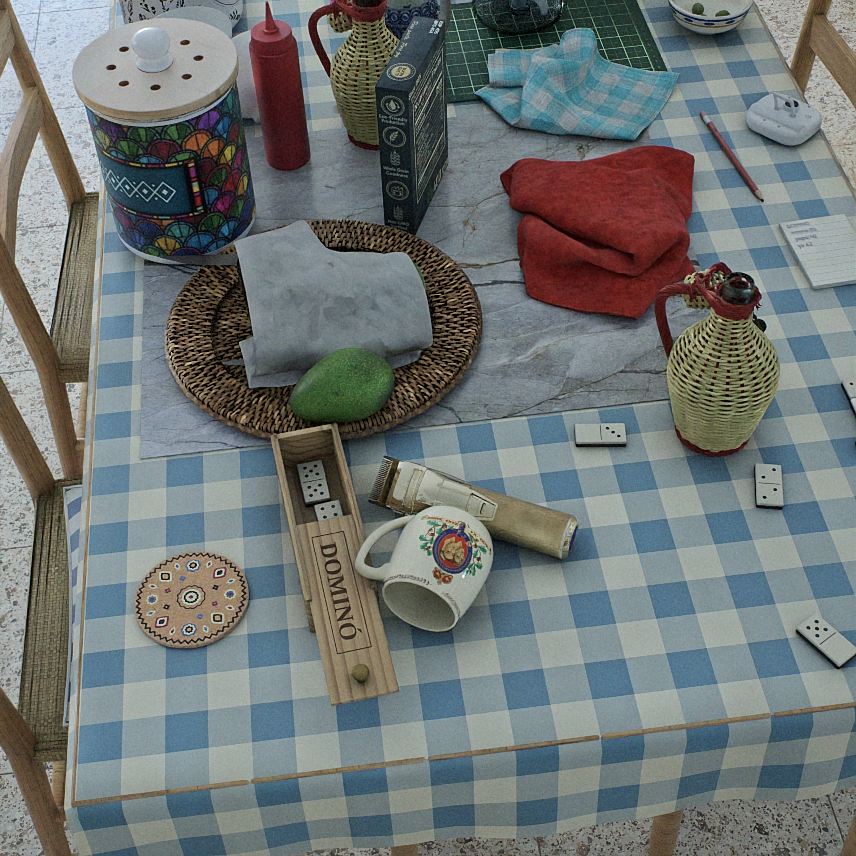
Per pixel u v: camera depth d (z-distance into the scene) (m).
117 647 1.183
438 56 1.479
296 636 1.185
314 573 1.172
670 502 1.271
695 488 1.281
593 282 1.454
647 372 1.380
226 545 1.253
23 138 1.868
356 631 1.132
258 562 1.239
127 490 1.300
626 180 1.506
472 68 1.744
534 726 1.120
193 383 1.363
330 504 1.264
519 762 1.112
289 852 1.174
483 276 1.483
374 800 1.127
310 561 1.181
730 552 1.230
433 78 1.476
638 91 1.700
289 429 1.317
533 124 1.642
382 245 1.498
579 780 1.142
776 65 1.733
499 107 1.672
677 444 1.317
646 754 1.127
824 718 1.126
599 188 1.499
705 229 1.526
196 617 1.195
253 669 1.164
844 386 1.352
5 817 1.894
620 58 1.749
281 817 1.129
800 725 1.125
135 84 1.380
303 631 1.188
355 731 1.122
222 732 1.125
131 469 1.318
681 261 1.456
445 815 1.159
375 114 1.585
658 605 1.195
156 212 1.450
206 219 1.468
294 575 1.228
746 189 1.571
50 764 1.946
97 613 1.208
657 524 1.254
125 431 1.351
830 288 1.456
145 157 1.397
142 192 1.433
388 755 1.107
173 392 1.382
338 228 1.517
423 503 1.237
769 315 1.432
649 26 1.801
